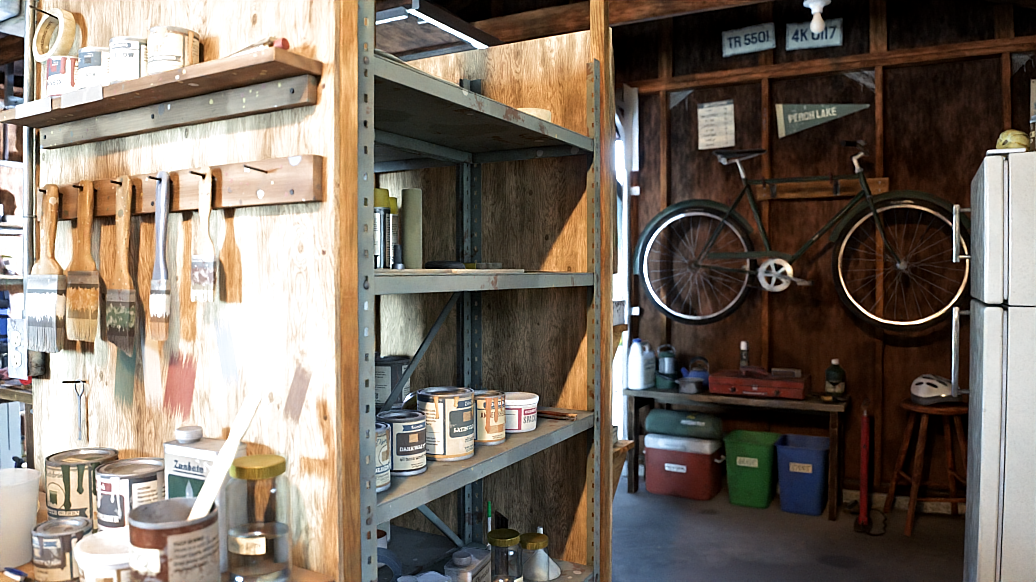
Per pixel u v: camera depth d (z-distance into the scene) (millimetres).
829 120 4140
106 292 1276
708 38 4471
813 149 4190
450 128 1670
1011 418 2113
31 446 2596
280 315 1063
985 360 2147
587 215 1872
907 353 3969
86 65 1168
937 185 3884
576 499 1949
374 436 1103
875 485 3975
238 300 1109
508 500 2050
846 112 4096
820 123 4163
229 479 1035
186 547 827
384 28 3077
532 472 2012
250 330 1097
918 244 3935
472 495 2053
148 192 1182
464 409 1388
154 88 1074
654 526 3669
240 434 940
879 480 3963
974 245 2549
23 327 1341
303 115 1038
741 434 4228
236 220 1108
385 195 1788
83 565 897
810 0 3063
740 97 4385
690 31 4525
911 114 3939
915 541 3390
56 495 1132
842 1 4096
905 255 3967
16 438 3872
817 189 4082
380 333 2261
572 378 1950
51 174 1360
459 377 2068
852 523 3661
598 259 1848
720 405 4317
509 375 2043
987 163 2135
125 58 1119
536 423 1720
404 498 1172
